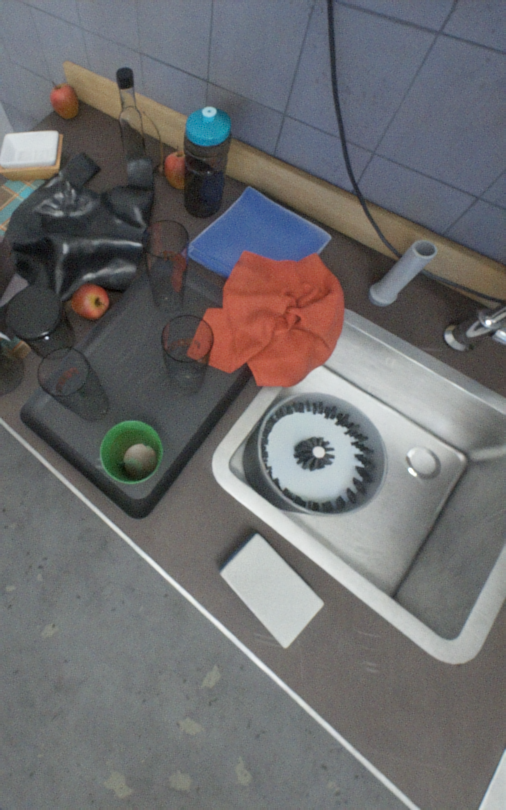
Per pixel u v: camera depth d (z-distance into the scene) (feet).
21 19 2.718
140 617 4.193
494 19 1.262
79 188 2.400
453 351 1.925
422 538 2.109
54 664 4.104
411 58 1.478
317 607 1.471
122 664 4.051
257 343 1.944
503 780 1.342
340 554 2.119
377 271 2.129
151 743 3.792
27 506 4.729
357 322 2.021
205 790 3.630
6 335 2.086
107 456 1.589
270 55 1.807
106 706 3.932
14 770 3.808
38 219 2.366
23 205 2.399
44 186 2.544
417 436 2.310
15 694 4.036
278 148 2.160
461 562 1.750
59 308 1.797
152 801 3.635
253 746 3.717
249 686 3.889
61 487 4.778
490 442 2.013
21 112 3.700
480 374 1.872
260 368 1.902
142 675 4.001
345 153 1.764
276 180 2.257
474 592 1.576
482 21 1.283
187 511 1.759
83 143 2.708
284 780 3.608
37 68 3.023
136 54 2.302
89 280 2.251
